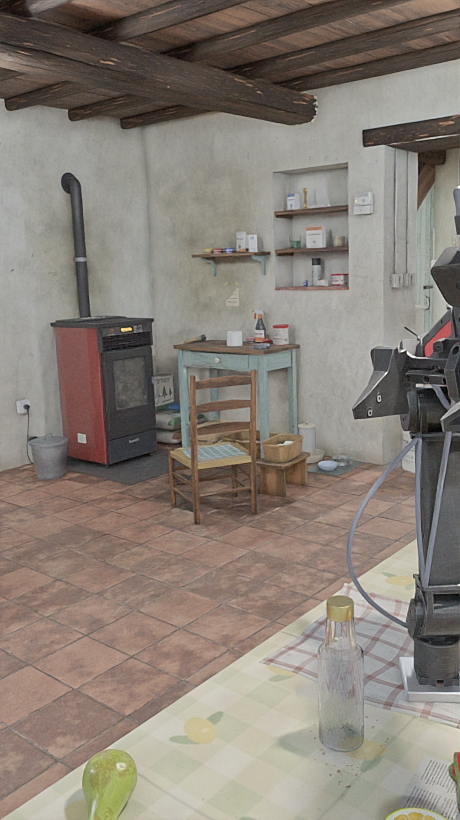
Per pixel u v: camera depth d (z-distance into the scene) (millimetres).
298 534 3667
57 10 3185
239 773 837
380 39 3597
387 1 3032
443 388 937
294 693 989
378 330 4695
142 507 4163
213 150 5301
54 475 4781
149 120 5339
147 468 4947
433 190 7802
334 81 4344
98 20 3332
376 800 788
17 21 3014
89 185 5367
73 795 812
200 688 1008
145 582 3172
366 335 4757
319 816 768
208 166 5356
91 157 5356
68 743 2113
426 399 925
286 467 4201
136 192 5720
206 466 3822
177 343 5868
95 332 4767
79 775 844
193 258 5603
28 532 3829
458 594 939
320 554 3406
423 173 7585
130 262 5745
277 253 5122
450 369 597
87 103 4989
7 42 2990
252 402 3829
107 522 3936
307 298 5000
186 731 916
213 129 5268
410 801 785
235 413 5599
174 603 2964
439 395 876
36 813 787
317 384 5067
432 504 929
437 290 8003
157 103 5070
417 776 822
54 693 2364
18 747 2103
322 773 833
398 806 778
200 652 2583
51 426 5317
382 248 4577
